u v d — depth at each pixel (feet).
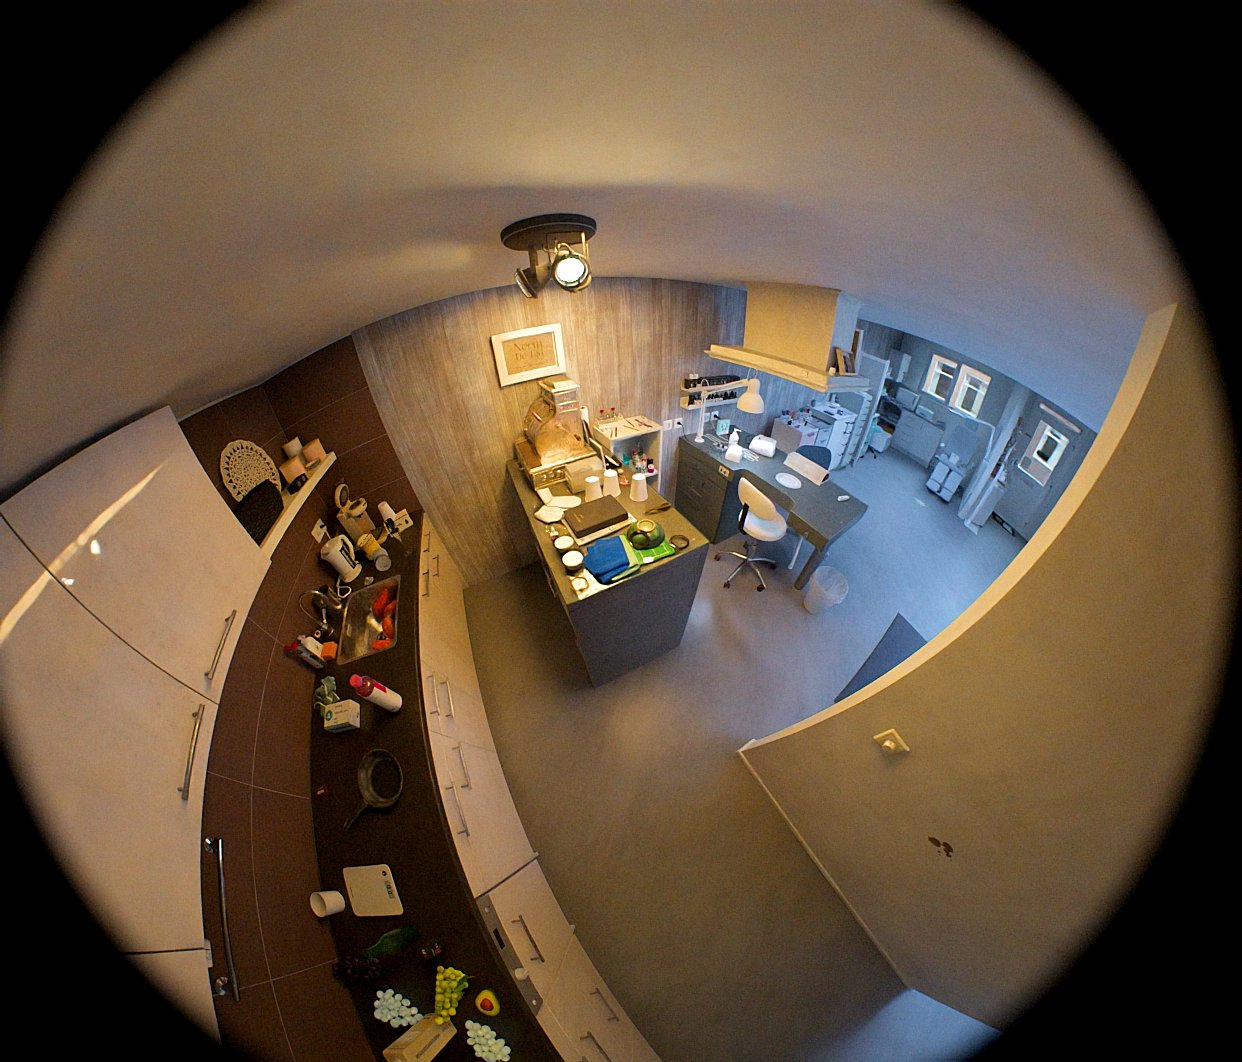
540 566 7.900
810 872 1.992
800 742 2.456
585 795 3.764
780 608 6.235
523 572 7.772
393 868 1.149
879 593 5.980
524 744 4.486
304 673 2.458
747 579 7.008
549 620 6.600
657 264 3.121
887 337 9.113
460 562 6.870
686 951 1.385
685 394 6.780
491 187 0.694
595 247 2.131
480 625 6.547
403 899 0.918
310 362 2.801
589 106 0.268
